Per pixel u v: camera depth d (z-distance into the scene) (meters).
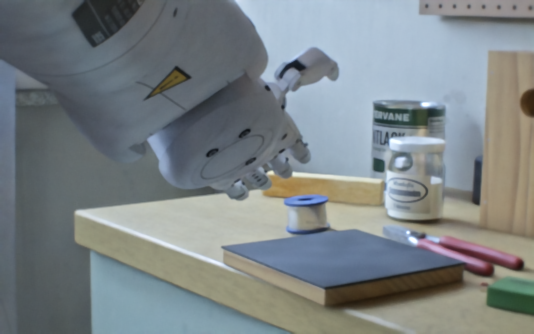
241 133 0.507
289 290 0.773
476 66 1.264
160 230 0.996
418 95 1.352
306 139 1.555
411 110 1.206
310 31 1.526
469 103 1.279
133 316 1.039
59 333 1.606
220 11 0.412
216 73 0.430
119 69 0.341
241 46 0.434
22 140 1.518
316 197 1.008
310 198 1.021
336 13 1.474
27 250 1.549
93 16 0.279
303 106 1.555
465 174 1.295
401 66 1.374
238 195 0.762
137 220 1.043
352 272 0.776
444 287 0.796
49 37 0.277
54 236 1.577
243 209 1.119
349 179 1.171
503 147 1.010
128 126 0.426
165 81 0.401
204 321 0.927
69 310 1.613
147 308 1.013
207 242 0.946
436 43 1.317
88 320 1.640
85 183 1.602
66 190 1.581
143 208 1.111
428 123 1.212
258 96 0.513
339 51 1.476
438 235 0.998
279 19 1.585
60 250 1.588
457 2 1.250
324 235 0.911
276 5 1.589
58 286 1.594
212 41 0.409
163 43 0.352
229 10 0.422
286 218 1.072
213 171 0.536
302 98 1.555
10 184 0.437
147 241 0.962
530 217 0.993
